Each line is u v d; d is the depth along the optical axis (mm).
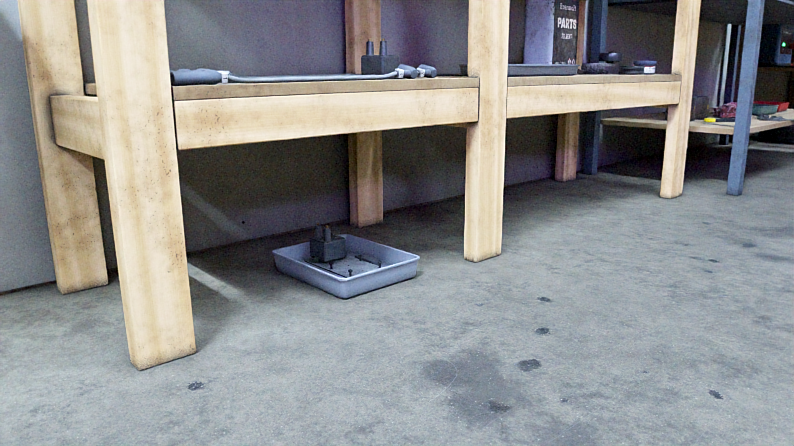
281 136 967
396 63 1220
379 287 1199
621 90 1656
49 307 1113
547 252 1432
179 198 870
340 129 1042
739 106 1985
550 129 2310
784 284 1206
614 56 1937
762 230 1609
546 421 748
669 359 902
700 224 1675
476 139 1294
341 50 1603
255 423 748
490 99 1289
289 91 962
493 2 1241
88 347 952
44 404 786
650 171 2526
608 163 2653
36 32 1059
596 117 2386
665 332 995
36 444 700
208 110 877
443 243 1511
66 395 809
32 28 1054
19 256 1175
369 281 1175
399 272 1225
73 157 1140
